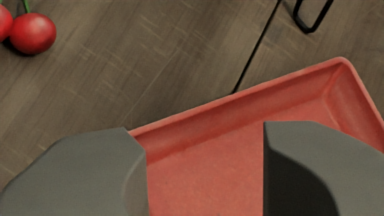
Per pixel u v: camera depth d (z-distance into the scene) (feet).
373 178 0.495
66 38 1.591
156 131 1.489
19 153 1.458
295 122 0.632
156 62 1.661
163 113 1.622
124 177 0.509
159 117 1.614
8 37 1.537
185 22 1.733
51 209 0.470
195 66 1.700
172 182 1.536
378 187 0.482
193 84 1.680
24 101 1.501
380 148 1.732
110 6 1.665
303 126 0.619
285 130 0.608
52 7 1.604
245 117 1.649
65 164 0.547
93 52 1.605
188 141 1.572
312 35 1.878
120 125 1.569
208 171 1.580
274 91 1.661
